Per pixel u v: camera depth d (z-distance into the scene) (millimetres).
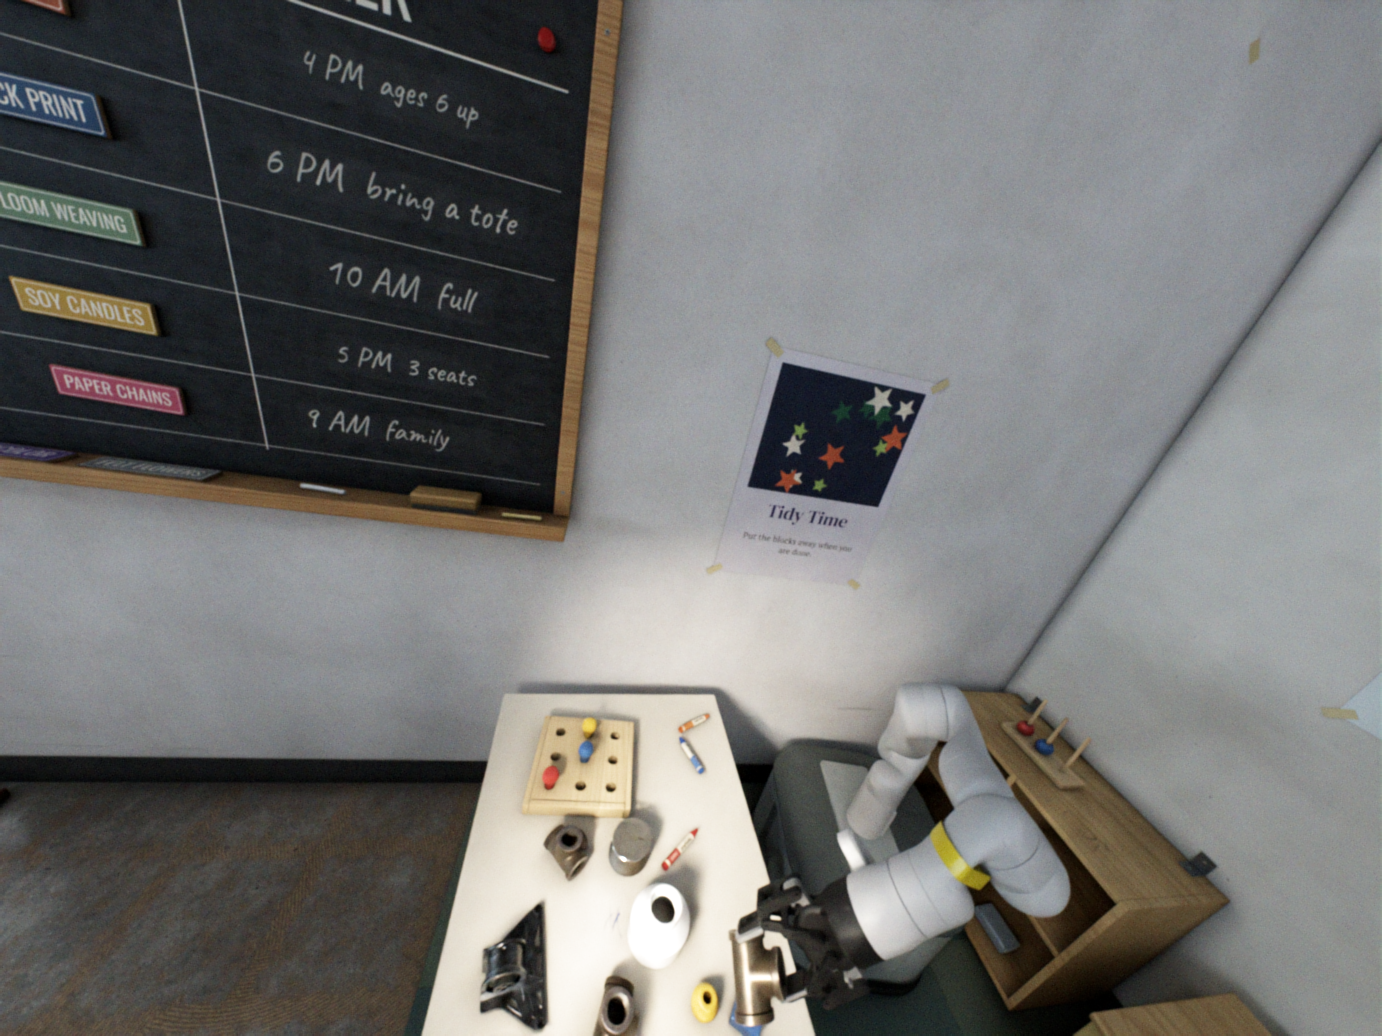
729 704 1379
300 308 763
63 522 878
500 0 634
